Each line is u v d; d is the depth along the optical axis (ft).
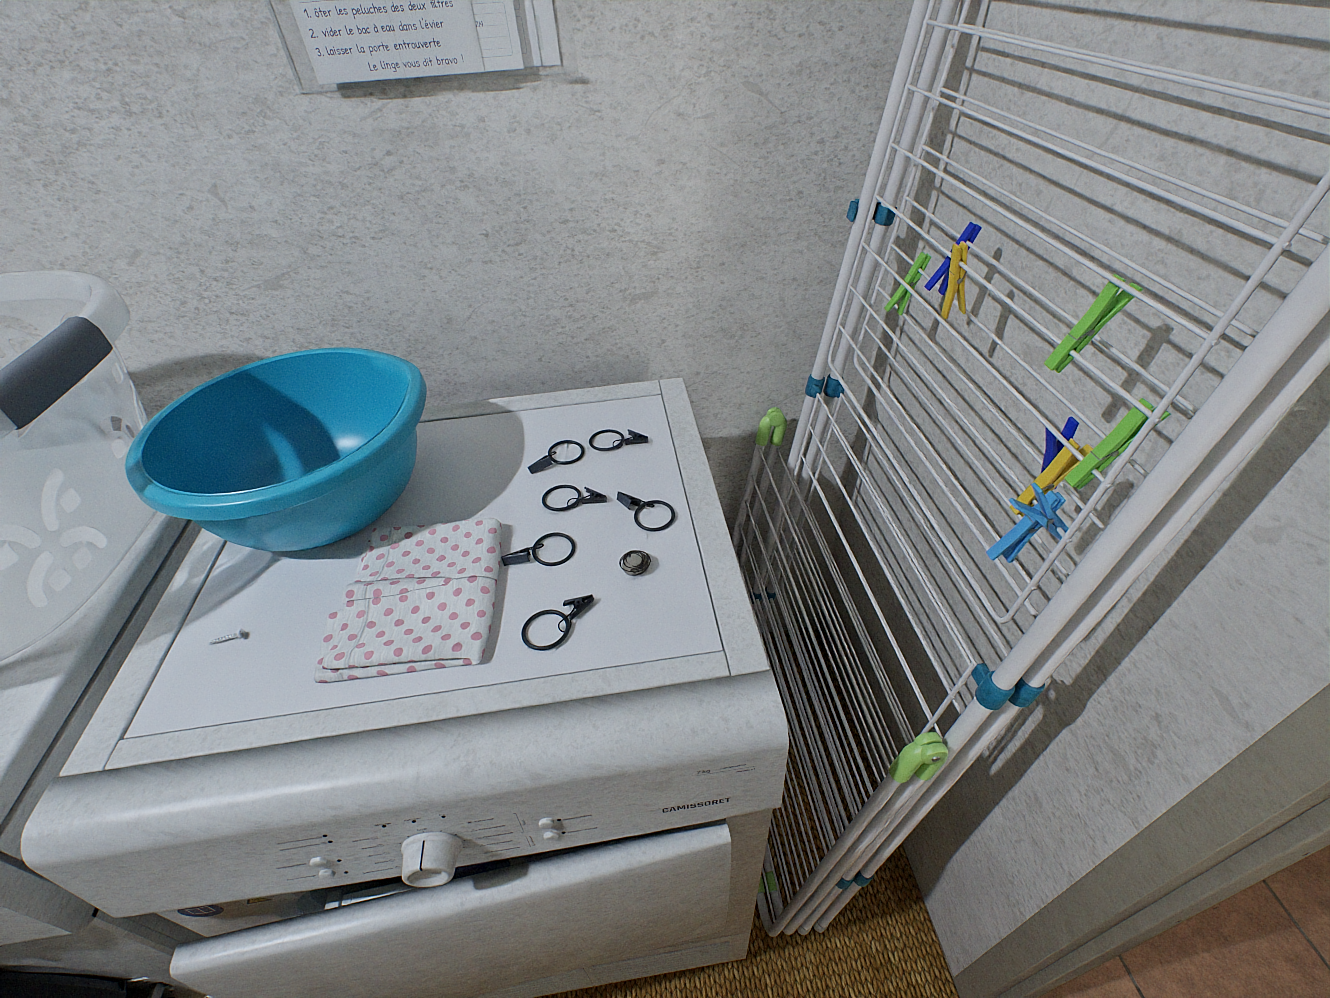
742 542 4.401
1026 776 2.547
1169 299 1.641
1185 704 1.750
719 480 3.973
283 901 2.000
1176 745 1.798
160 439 2.142
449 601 1.965
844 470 4.068
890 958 3.533
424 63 2.301
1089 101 1.813
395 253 2.781
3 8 2.087
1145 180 1.666
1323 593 1.364
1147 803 1.932
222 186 2.517
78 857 1.560
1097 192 1.826
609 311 3.105
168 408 2.204
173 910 1.919
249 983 1.885
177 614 2.041
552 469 2.516
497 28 2.265
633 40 2.384
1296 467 1.386
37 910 1.711
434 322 3.018
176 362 2.973
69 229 2.543
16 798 1.697
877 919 3.675
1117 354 1.589
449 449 2.645
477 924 1.917
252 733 1.719
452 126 2.489
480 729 1.692
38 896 1.719
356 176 2.559
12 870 1.659
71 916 1.805
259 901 1.963
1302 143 1.295
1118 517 1.441
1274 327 1.113
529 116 2.503
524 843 1.835
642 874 1.952
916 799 2.381
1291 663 1.450
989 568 2.621
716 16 2.370
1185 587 1.703
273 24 2.208
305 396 2.548
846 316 3.310
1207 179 1.501
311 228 2.666
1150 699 1.870
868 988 3.438
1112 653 1.997
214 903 1.804
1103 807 2.127
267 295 2.825
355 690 1.811
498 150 2.568
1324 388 1.312
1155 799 1.899
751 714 1.691
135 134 2.364
